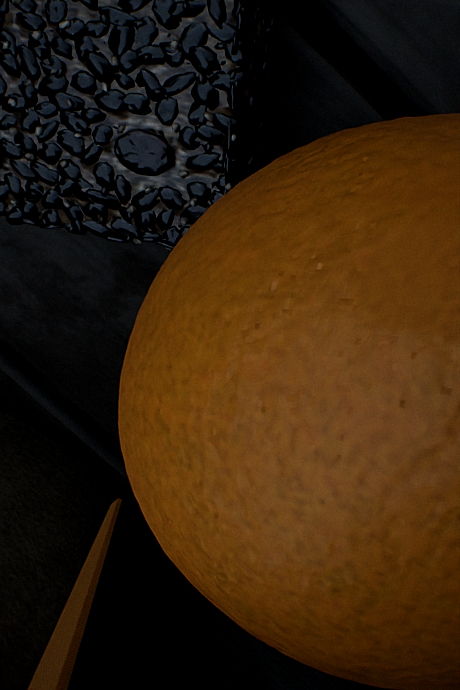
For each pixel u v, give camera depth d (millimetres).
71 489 192
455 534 77
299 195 93
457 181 86
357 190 89
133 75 128
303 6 139
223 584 93
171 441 92
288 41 134
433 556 78
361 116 137
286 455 82
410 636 83
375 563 80
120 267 169
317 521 81
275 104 140
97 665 105
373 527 79
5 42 130
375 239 84
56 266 175
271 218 92
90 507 194
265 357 85
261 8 123
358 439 79
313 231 88
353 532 80
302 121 140
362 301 81
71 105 133
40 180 143
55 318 183
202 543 92
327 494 80
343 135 102
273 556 85
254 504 85
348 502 80
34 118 137
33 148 140
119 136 134
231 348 87
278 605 88
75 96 133
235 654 230
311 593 85
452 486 76
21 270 178
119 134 134
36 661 161
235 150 129
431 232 83
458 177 87
